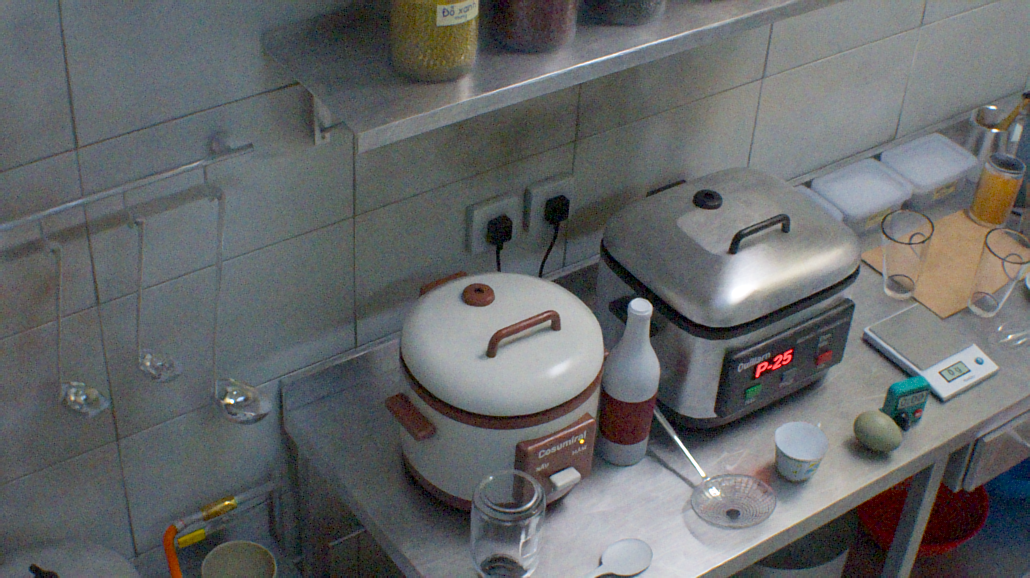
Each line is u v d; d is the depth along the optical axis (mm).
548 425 2119
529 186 2445
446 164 2320
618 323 2403
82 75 1866
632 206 2402
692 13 2131
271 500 2509
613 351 2232
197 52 1948
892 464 2356
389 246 2346
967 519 3111
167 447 2303
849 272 2350
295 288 2279
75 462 2209
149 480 2319
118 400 2194
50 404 2123
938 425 2431
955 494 3167
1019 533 3147
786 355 2340
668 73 2501
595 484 2291
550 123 2403
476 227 2404
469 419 2093
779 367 2348
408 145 2254
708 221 2362
